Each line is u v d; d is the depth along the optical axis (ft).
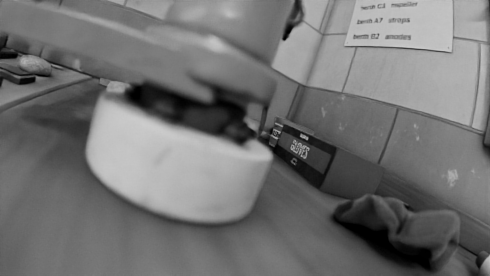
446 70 1.404
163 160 0.413
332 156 1.188
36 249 0.188
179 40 0.443
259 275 0.369
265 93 0.540
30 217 0.228
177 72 0.441
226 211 0.493
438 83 1.470
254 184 0.540
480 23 1.042
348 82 2.408
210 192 0.453
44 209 0.265
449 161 1.274
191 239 0.406
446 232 0.425
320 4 2.837
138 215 0.403
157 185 0.419
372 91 2.103
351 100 2.318
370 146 1.985
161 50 0.417
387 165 1.778
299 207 0.819
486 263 0.432
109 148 0.425
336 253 0.541
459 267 0.579
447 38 1.387
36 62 1.012
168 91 0.498
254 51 0.511
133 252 0.302
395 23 1.941
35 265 0.165
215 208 0.471
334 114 2.482
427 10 1.582
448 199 1.200
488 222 0.824
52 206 0.285
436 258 0.460
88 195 0.376
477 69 1.116
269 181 1.017
